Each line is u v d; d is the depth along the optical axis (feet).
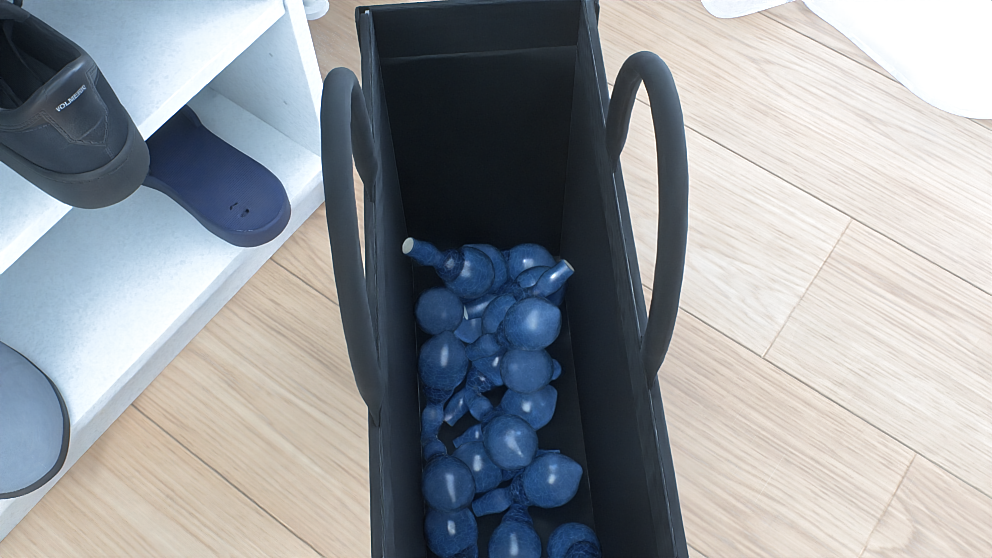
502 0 2.174
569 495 2.565
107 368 2.714
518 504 2.663
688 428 2.863
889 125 3.383
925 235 3.171
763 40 3.569
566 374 2.920
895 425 2.862
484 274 2.733
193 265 2.869
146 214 2.954
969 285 3.082
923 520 2.727
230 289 3.040
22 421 2.480
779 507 2.749
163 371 2.957
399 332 2.297
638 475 1.892
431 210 2.840
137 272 2.859
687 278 3.100
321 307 3.058
